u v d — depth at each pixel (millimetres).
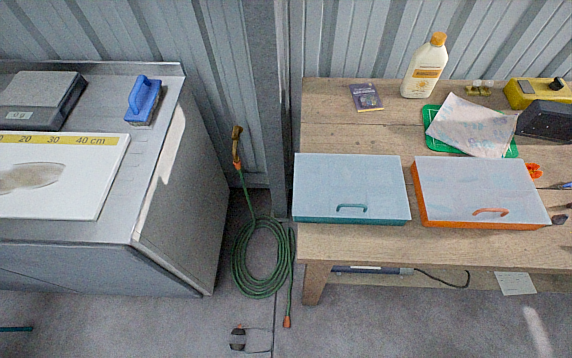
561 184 734
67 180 740
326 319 1391
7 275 1051
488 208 619
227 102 1218
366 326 1373
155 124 858
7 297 1465
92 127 854
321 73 1074
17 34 962
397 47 943
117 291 1250
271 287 1457
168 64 927
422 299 1431
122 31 936
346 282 1299
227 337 1358
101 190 723
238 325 1298
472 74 1019
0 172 756
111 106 898
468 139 804
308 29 904
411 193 727
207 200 1249
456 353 1311
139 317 1408
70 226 693
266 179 1606
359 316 1396
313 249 656
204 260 1232
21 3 873
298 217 662
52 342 1358
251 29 701
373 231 676
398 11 864
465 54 954
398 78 1047
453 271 1317
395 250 652
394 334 1354
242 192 1759
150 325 1389
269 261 1540
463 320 1381
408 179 748
